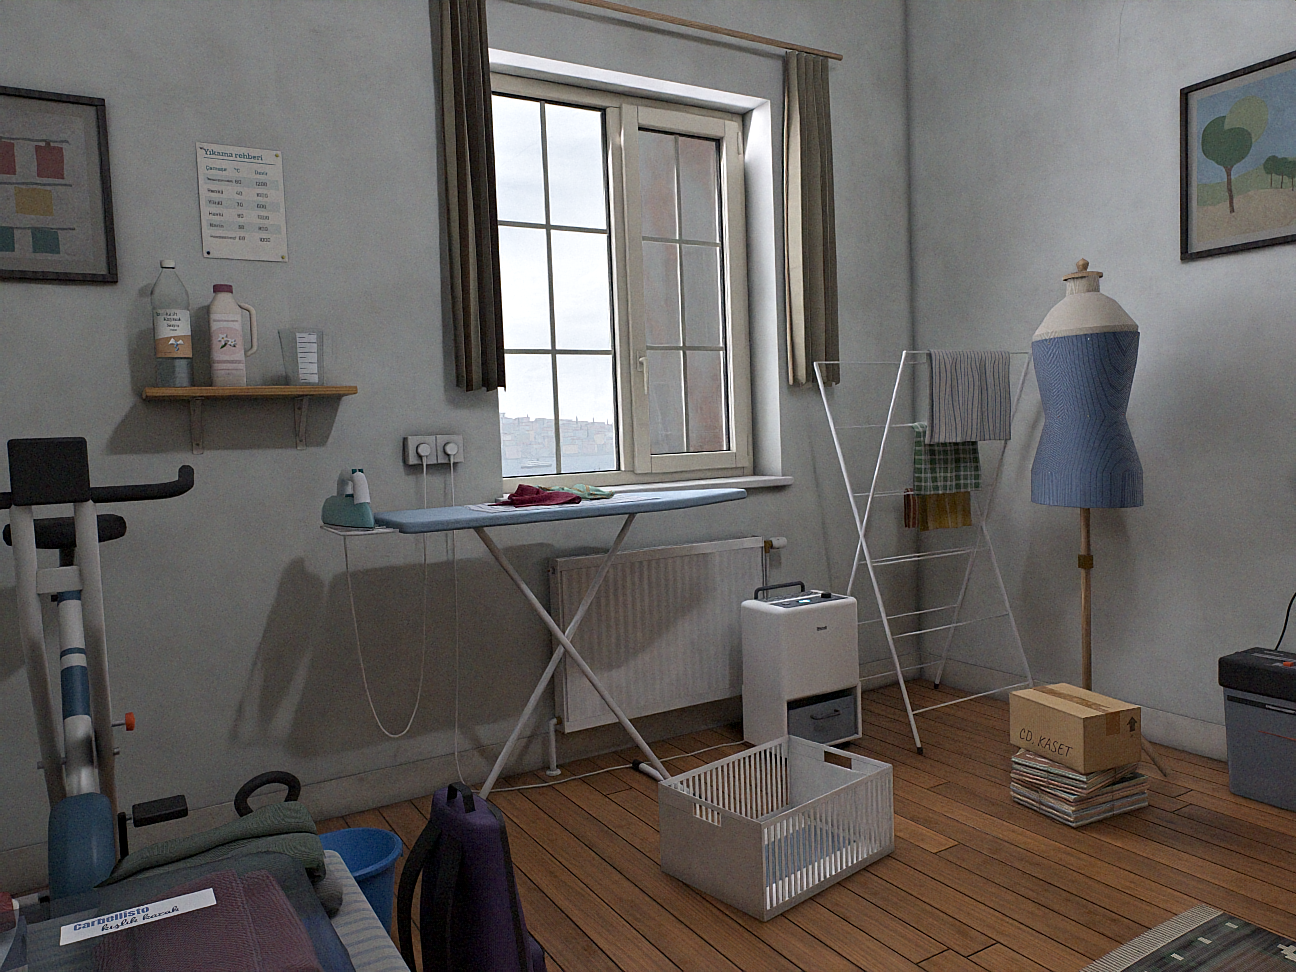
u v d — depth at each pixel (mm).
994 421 3162
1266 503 2698
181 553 2460
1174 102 2849
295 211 2577
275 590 2583
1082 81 3102
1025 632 3434
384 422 2721
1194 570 2888
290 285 2577
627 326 3313
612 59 3064
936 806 2599
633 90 3249
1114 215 3036
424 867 1672
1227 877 2146
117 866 1388
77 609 2013
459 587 2855
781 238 3446
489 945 1512
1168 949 1862
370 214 2681
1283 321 2629
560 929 2032
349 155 2646
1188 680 2926
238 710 2544
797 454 3519
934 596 3799
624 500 2598
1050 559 3324
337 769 2685
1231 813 2482
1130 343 2659
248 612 2549
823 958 1884
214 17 2458
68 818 1671
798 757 2558
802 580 3551
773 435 3507
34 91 2244
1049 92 3209
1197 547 2876
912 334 3807
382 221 2699
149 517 2419
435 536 2811
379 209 2694
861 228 3646
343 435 2663
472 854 1533
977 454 3242
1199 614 2884
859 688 3084
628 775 2921
